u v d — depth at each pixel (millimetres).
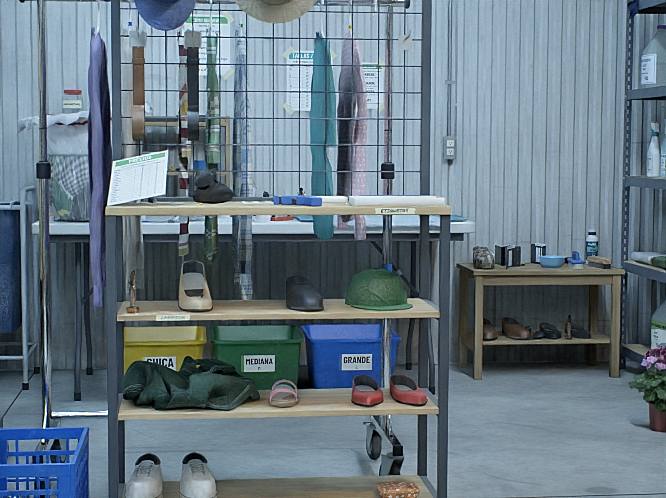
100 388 5459
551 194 6070
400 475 3662
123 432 3568
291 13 3432
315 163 4049
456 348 6074
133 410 3312
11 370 5865
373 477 3638
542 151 6039
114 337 3244
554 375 5811
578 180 6082
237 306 3426
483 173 6021
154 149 5837
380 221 5187
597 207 6092
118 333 3543
